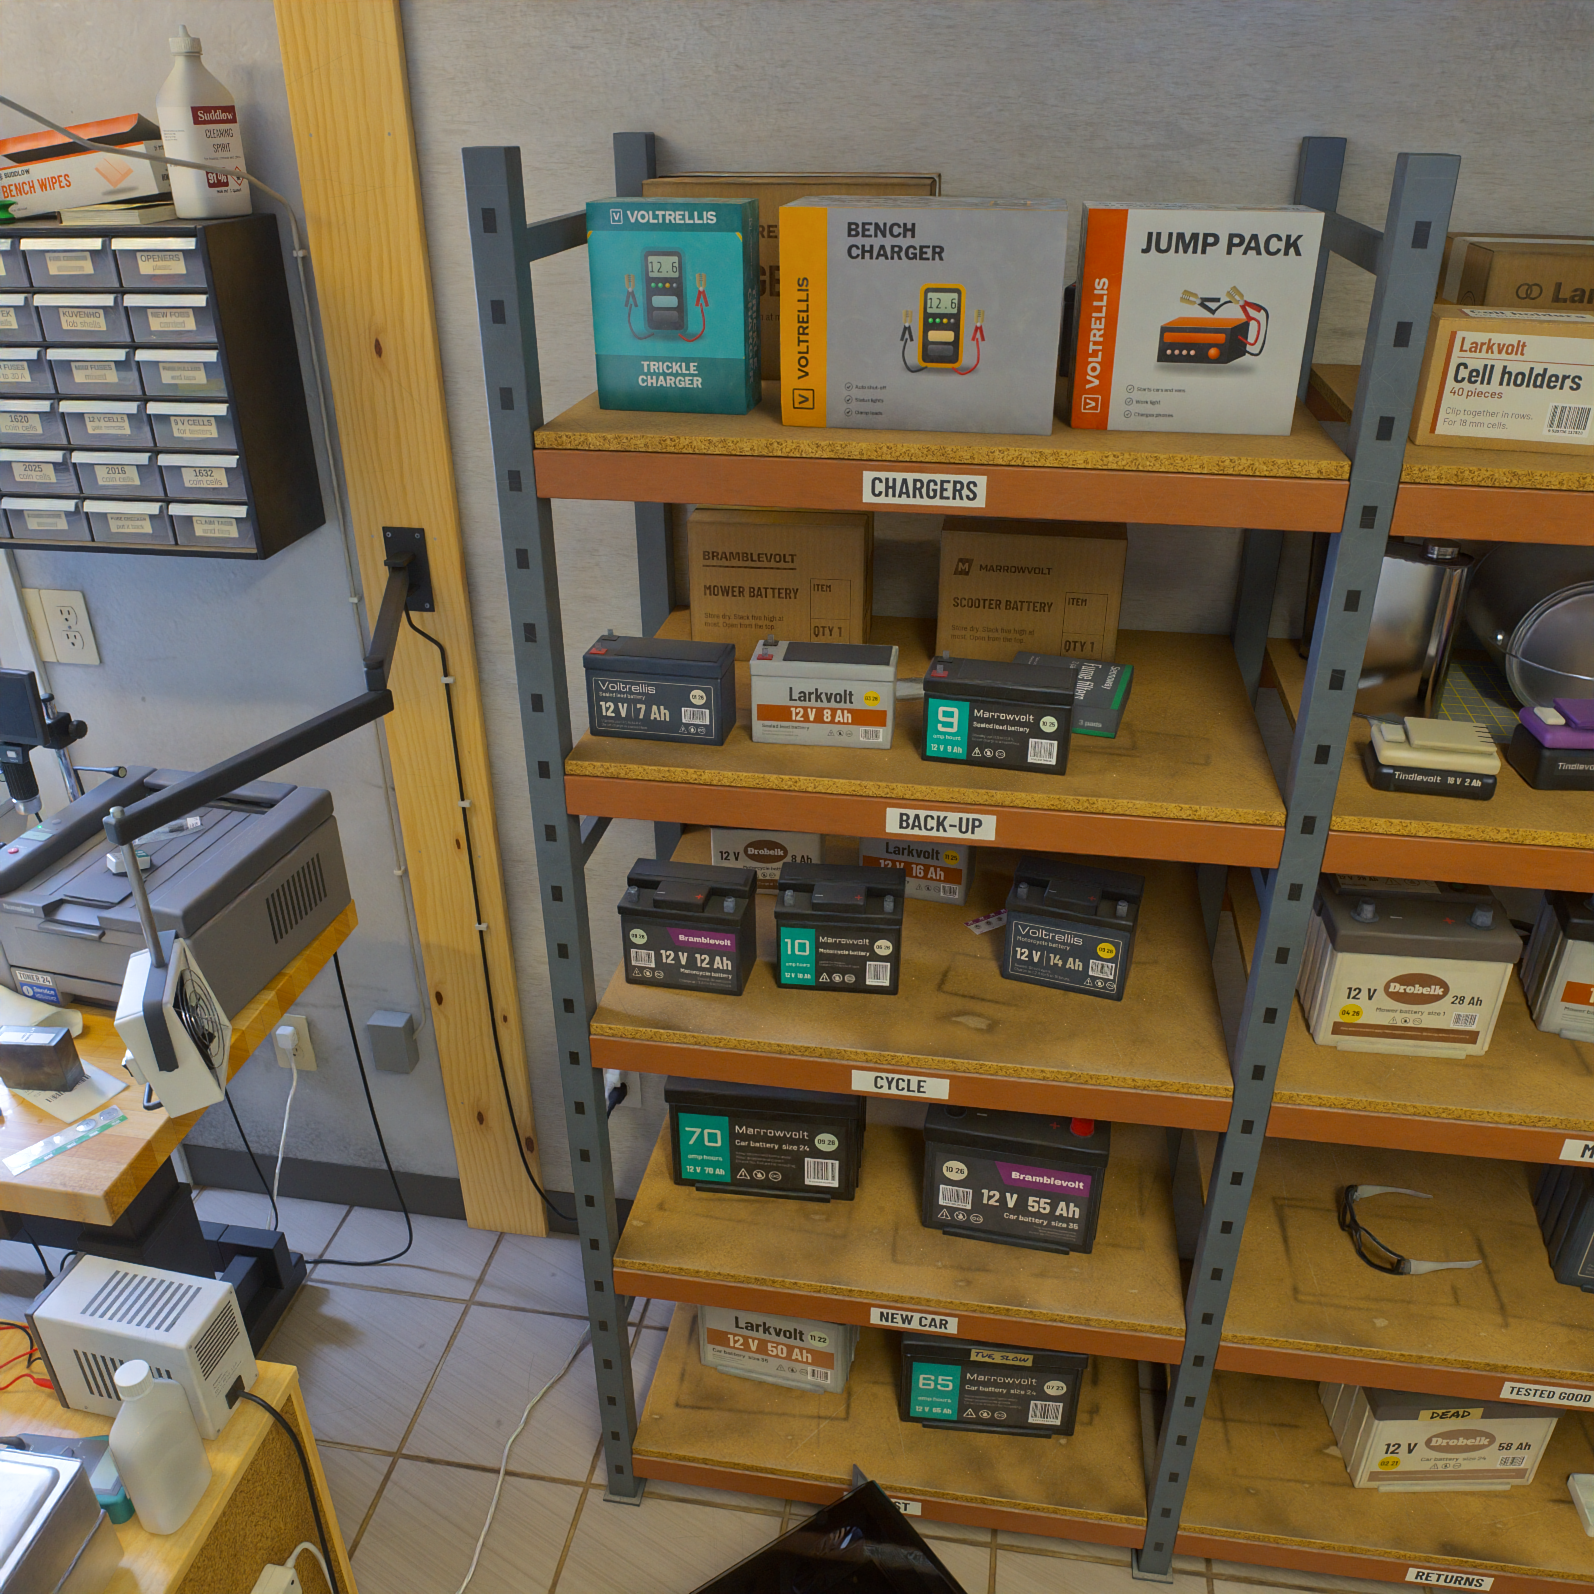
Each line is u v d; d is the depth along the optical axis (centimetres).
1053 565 152.7
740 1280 172.5
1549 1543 177.7
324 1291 232.7
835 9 147.3
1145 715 150.2
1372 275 151.1
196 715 205.0
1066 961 159.6
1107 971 158.2
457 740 197.3
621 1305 181.2
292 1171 248.9
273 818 176.5
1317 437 121.9
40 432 169.4
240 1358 142.4
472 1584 186.2
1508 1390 159.9
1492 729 146.2
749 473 122.5
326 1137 243.6
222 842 177.0
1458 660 163.9
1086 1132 167.7
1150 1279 170.9
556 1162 237.0
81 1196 142.4
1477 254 131.0
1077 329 121.3
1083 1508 183.5
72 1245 227.1
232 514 169.3
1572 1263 167.1
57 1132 150.7
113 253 157.0
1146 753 141.6
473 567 186.0
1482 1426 179.1
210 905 161.3
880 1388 201.1
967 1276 171.6
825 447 120.7
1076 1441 192.9
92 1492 122.1
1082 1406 198.1
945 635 158.9
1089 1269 172.5
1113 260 117.3
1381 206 147.7
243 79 160.6
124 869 168.4
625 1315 183.7
